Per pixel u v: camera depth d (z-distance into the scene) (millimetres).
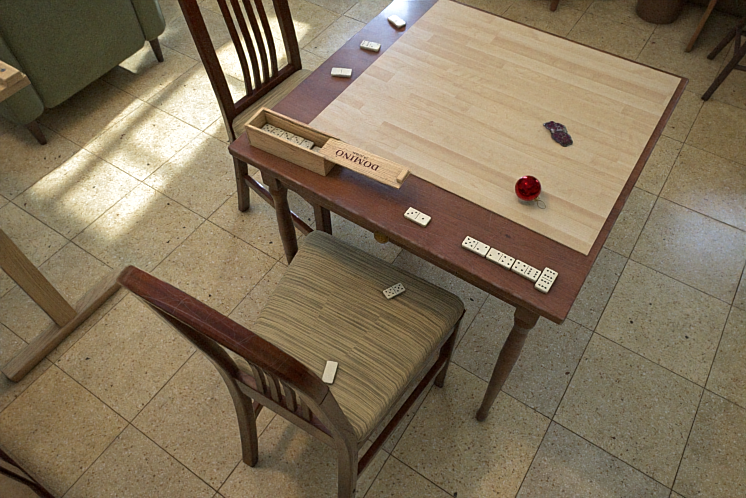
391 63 1344
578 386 1642
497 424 1578
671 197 2064
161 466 1518
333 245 1363
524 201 1088
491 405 1486
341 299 1268
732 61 2241
